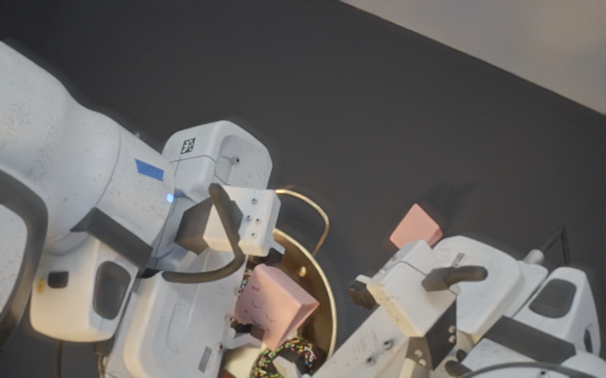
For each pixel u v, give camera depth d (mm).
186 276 420
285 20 1122
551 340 324
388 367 394
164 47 1084
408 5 1080
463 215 944
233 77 1056
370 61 1083
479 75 1077
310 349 777
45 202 342
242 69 1065
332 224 930
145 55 1074
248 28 1110
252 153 505
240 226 383
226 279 467
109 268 370
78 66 1059
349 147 996
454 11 1041
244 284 848
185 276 420
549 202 960
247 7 1135
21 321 839
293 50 1089
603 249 923
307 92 1046
